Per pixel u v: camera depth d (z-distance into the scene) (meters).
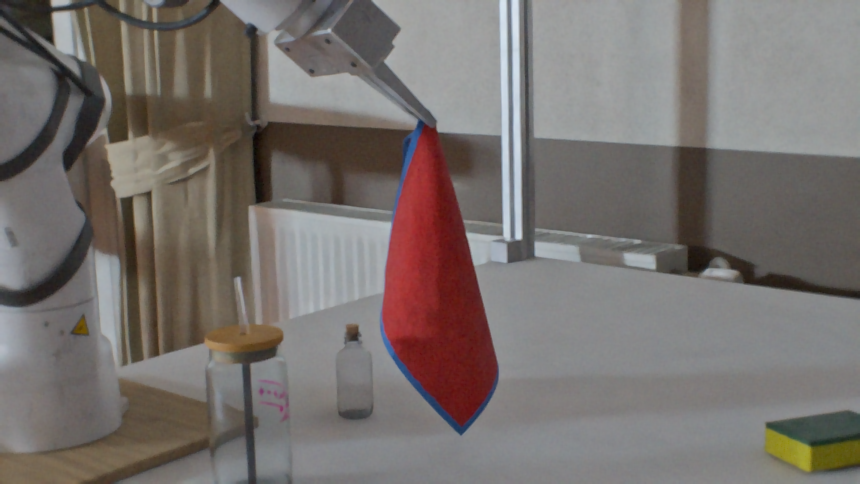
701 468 1.188
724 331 1.661
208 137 2.872
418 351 1.172
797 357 1.536
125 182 2.922
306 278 2.708
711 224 2.216
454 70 2.533
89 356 1.276
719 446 1.244
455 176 2.577
